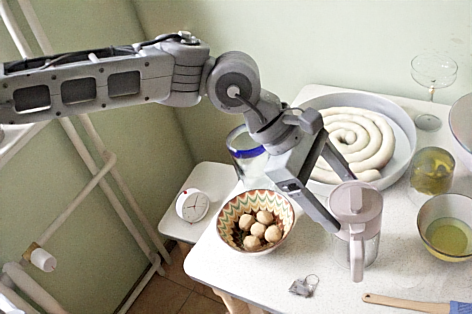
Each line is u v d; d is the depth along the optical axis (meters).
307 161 0.560
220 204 1.273
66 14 1.060
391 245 0.700
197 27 1.209
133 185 1.473
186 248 1.336
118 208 1.349
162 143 1.566
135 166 1.461
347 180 0.650
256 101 0.514
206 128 1.558
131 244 1.528
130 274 1.556
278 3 1.008
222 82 0.498
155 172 1.567
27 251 0.990
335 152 0.622
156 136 1.527
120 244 1.473
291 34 1.058
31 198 1.096
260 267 0.733
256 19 1.080
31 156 1.070
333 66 1.063
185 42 0.492
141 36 1.340
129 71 0.472
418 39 0.876
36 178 1.100
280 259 0.736
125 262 1.517
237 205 0.790
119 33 1.252
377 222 0.594
